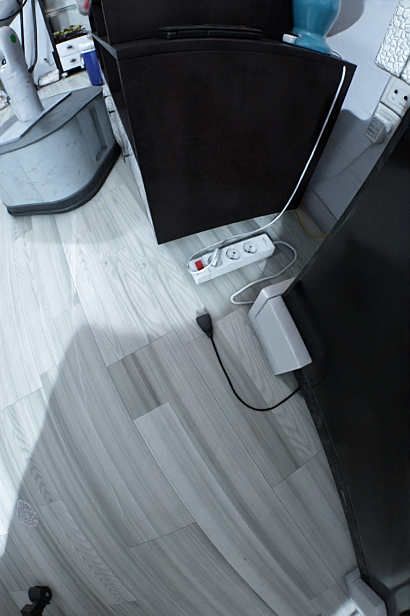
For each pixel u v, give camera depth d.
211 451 0.459
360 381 0.265
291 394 0.497
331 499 0.399
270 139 0.392
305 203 0.696
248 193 0.534
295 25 0.190
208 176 0.446
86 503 0.403
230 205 0.556
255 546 0.365
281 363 0.453
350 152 0.440
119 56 0.180
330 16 0.146
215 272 0.578
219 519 0.398
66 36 1.170
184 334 0.555
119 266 0.623
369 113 0.323
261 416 0.485
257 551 0.359
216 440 0.468
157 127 0.308
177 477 0.437
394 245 0.164
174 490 0.425
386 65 0.066
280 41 0.234
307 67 0.240
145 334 0.555
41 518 0.371
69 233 0.673
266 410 0.486
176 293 0.593
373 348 0.230
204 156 0.395
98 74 1.175
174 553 0.361
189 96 0.271
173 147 0.355
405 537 0.157
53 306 0.582
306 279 0.332
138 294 0.593
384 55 0.062
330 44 0.274
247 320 0.567
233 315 0.572
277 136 0.388
